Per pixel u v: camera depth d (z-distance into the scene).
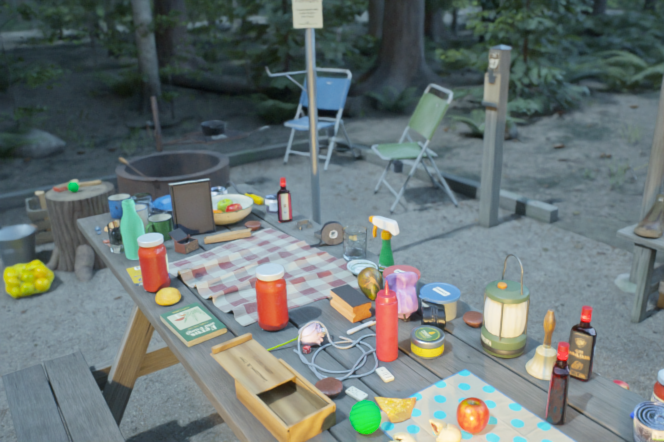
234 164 5.885
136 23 7.282
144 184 4.015
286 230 2.248
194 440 2.273
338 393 1.298
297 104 7.442
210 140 4.821
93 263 3.691
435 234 4.111
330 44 7.474
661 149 3.039
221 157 4.498
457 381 1.355
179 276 1.908
